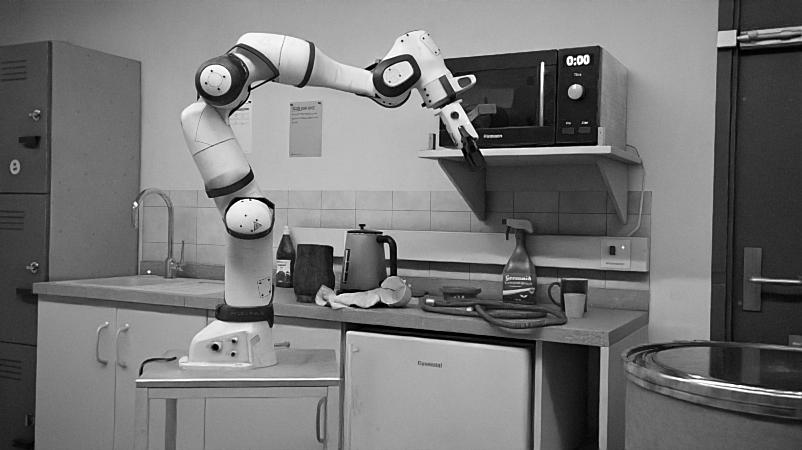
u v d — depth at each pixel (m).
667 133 2.313
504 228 2.541
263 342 1.805
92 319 2.729
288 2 2.953
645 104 2.342
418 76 1.792
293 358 1.911
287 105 2.955
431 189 2.672
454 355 2.079
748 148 2.239
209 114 1.782
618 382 1.978
